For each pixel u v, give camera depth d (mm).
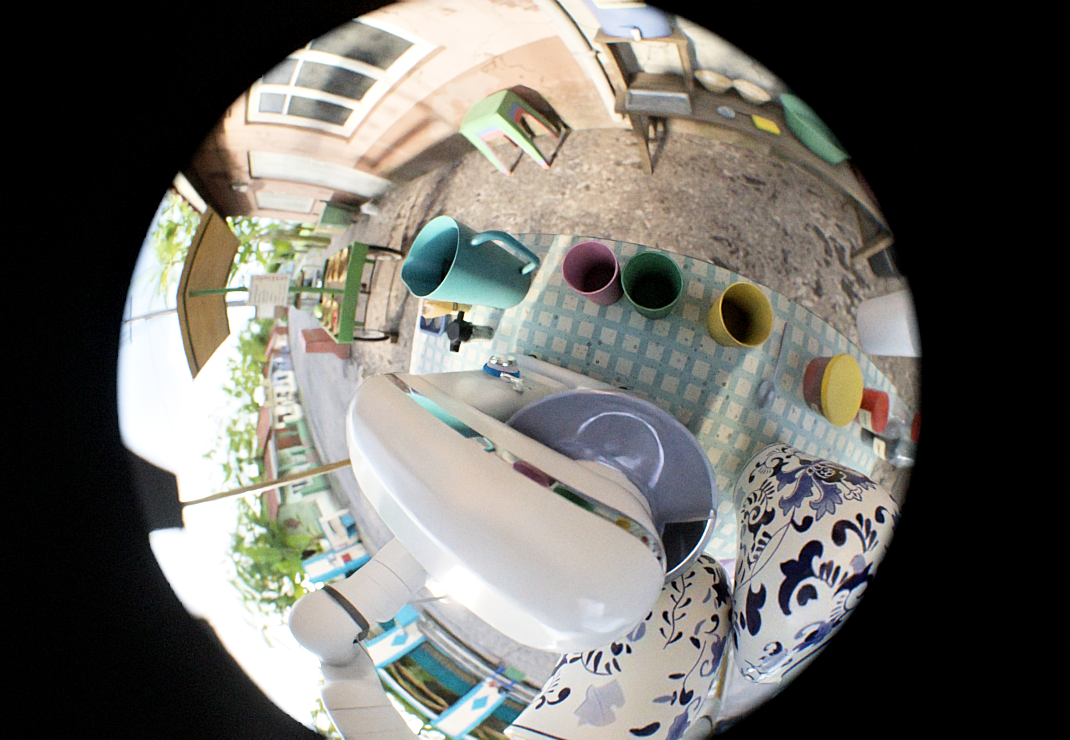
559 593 74
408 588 180
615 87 390
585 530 98
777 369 190
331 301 1420
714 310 204
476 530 100
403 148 1143
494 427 177
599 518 105
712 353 257
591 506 113
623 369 337
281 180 963
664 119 488
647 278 289
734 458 244
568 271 288
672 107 260
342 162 1125
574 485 129
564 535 96
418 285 325
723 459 255
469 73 400
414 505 114
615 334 337
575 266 298
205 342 510
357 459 159
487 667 2403
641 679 52
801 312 154
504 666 2263
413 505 115
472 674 2678
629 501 123
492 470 130
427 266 341
